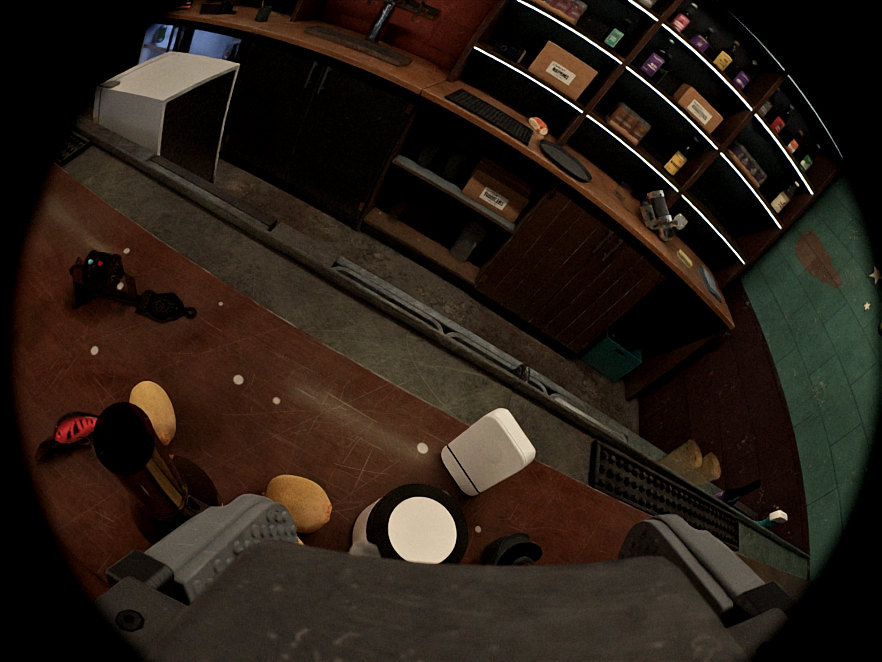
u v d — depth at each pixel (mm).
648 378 2348
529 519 415
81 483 211
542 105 1880
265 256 473
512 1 1402
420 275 2190
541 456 505
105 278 271
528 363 2208
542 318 2204
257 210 833
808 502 969
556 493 451
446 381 501
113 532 210
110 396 268
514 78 1806
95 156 397
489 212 1917
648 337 2562
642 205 1736
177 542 57
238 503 80
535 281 2049
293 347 399
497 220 1909
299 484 290
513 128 1599
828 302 1243
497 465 353
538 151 1595
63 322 263
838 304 1167
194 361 335
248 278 444
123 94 757
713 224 1774
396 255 2191
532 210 1798
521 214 2011
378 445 386
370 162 1806
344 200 1999
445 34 1702
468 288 2284
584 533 436
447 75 1783
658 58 1291
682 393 2155
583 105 1659
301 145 1806
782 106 1251
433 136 2175
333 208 2128
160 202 429
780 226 1580
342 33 1556
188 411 308
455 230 2395
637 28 1351
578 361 2441
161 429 253
